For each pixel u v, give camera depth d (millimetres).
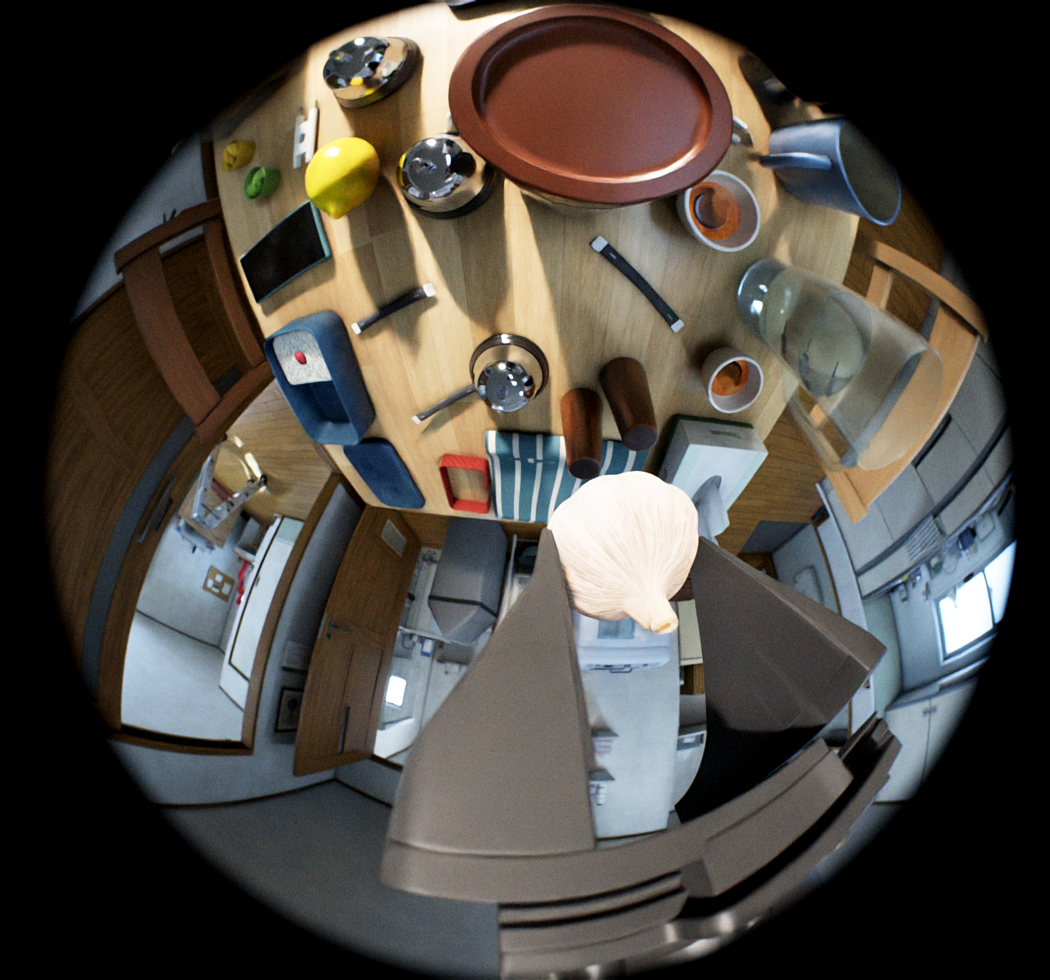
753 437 252
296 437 1418
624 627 1341
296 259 146
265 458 1659
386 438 370
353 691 1287
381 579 1784
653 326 209
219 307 504
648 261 162
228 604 2526
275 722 786
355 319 222
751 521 1595
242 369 765
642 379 223
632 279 174
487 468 386
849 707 573
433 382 289
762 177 62
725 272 148
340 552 1706
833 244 70
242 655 1524
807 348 95
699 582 85
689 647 1767
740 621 62
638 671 1720
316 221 121
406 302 206
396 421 342
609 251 159
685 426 268
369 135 67
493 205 139
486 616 1598
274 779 544
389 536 1907
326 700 1032
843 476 255
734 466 263
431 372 278
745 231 95
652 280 175
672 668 1699
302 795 636
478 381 237
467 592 1567
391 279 191
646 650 1320
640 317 205
